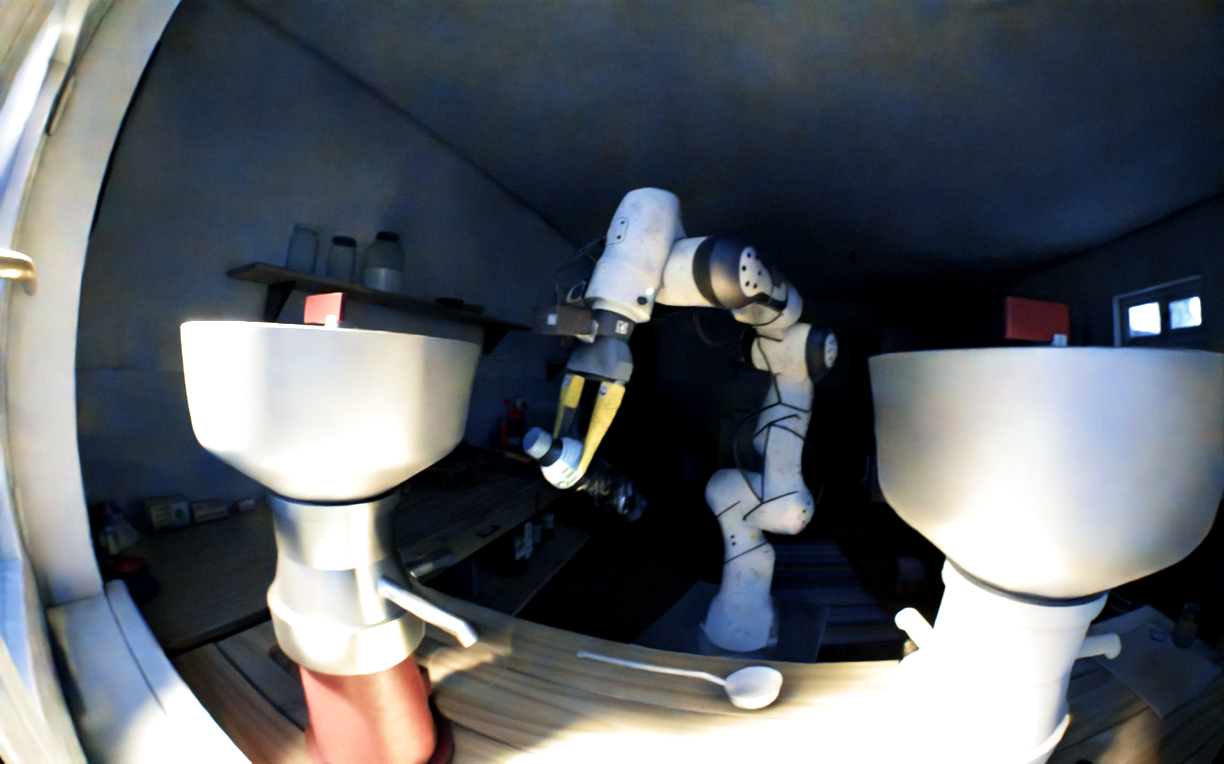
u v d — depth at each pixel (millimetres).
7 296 108
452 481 1468
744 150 1823
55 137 137
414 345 268
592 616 1964
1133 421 74
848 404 4937
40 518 149
